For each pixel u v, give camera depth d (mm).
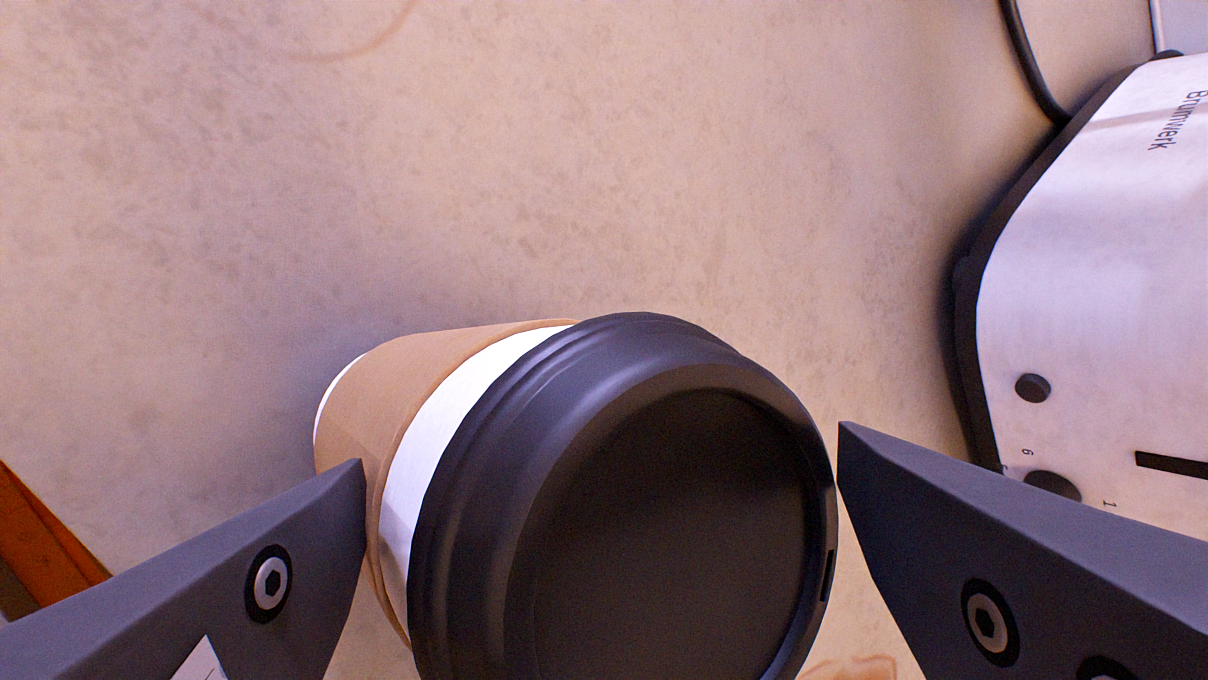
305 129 159
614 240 212
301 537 83
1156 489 282
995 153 343
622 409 82
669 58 219
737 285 244
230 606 71
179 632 64
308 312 162
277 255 157
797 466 102
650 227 220
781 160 253
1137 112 338
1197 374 246
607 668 86
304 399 163
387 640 180
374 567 101
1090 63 400
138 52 139
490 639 76
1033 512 66
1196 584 51
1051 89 373
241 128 151
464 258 184
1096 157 319
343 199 165
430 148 176
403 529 89
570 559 82
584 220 205
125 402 143
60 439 137
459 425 84
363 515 101
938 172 314
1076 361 276
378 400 117
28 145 130
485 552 76
